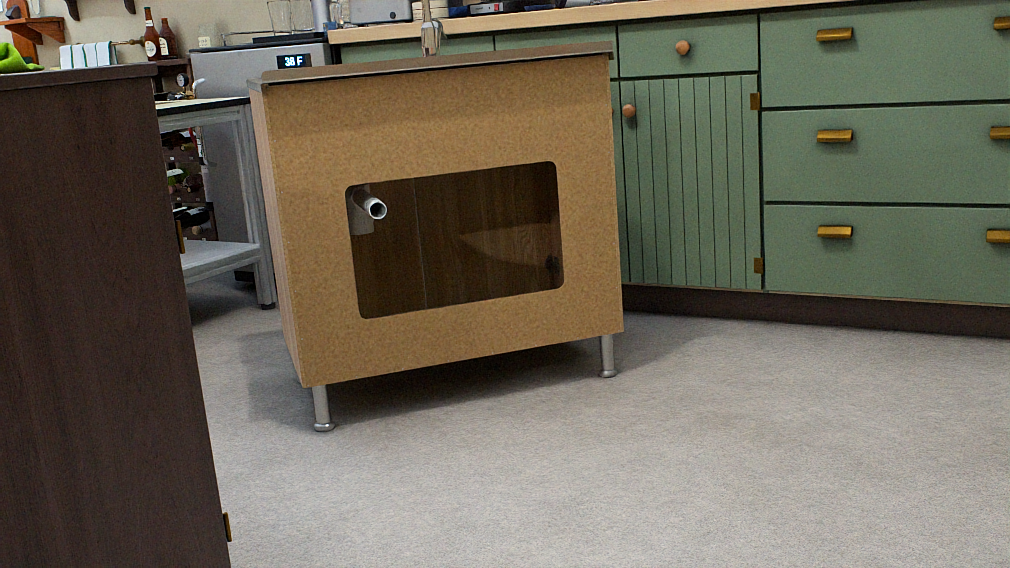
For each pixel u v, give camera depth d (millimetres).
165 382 1391
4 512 1192
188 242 3510
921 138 2467
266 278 3422
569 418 2273
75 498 1275
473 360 2733
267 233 3413
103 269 1293
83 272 1268
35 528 1229
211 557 1482
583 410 2313
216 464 2181
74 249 1255
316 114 2158
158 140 1358
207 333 3217
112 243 1303
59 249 1237
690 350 2667
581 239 2409
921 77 2433
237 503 1983
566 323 2443
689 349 2676
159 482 1391
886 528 1687
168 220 1380
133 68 1307
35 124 1200
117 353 1319
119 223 1311
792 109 2624
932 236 2512
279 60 3346
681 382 2439
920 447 1979
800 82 2578
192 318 3417
